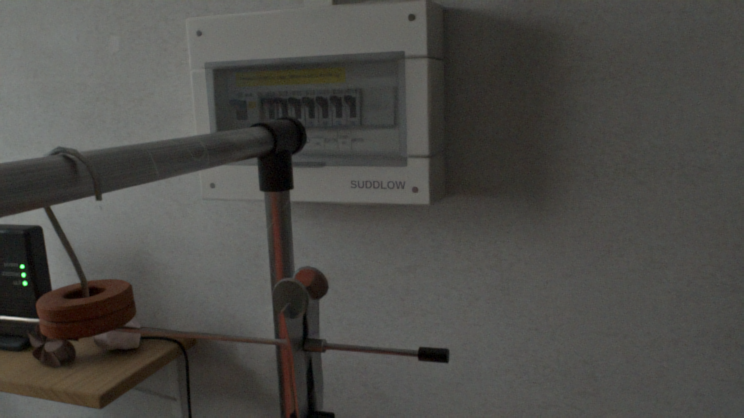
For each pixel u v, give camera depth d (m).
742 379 0.683
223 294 0.891
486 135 0.720
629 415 0.733
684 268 0.679
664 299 0.693
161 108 0.860
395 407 0.836
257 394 0.909
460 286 0.769
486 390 0.787
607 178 0.686
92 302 0.303
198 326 0.919
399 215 0.777
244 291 0.878
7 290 0.873
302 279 0.288
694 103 0.642
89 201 0.938
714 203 0.656
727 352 0.682
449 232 0.760
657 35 0.641
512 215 0.730
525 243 0.731
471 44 0.704
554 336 0.743
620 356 0.722
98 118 0.900
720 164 0.646
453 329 0.784
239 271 0.874
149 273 0.928
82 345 0.885
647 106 0.658
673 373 0.706
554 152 0.699
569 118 0.686
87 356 0.846
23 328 0.880
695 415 0.708
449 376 0.800
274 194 0.522
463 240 0.756
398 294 0.800
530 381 0.765
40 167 0.284
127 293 0.320
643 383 0.720
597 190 0.692
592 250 0.708
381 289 0.806
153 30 0.839
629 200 0.683
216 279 0.890
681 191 0.664
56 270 0.991
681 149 0.655
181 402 0.956
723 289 0.670
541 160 0.706
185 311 0.921
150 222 0.908
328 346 0.278
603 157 0.683
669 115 0.652
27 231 0.847
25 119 0.947
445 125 0.734
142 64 0.856
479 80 0.710
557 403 0.759
